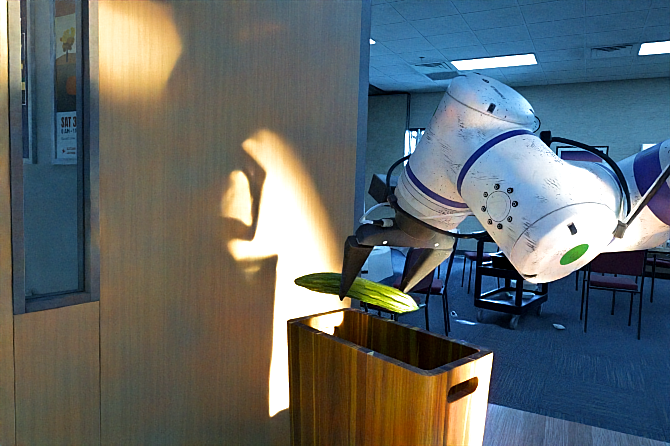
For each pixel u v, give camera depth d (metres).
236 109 1.026
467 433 0.666
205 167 0.974
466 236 0.537
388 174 0.637
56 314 0.768
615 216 0.429
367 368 0.669
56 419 0.780
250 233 1.083
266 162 1.106
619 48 6.273
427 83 8.772
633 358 3.726
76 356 0.798
